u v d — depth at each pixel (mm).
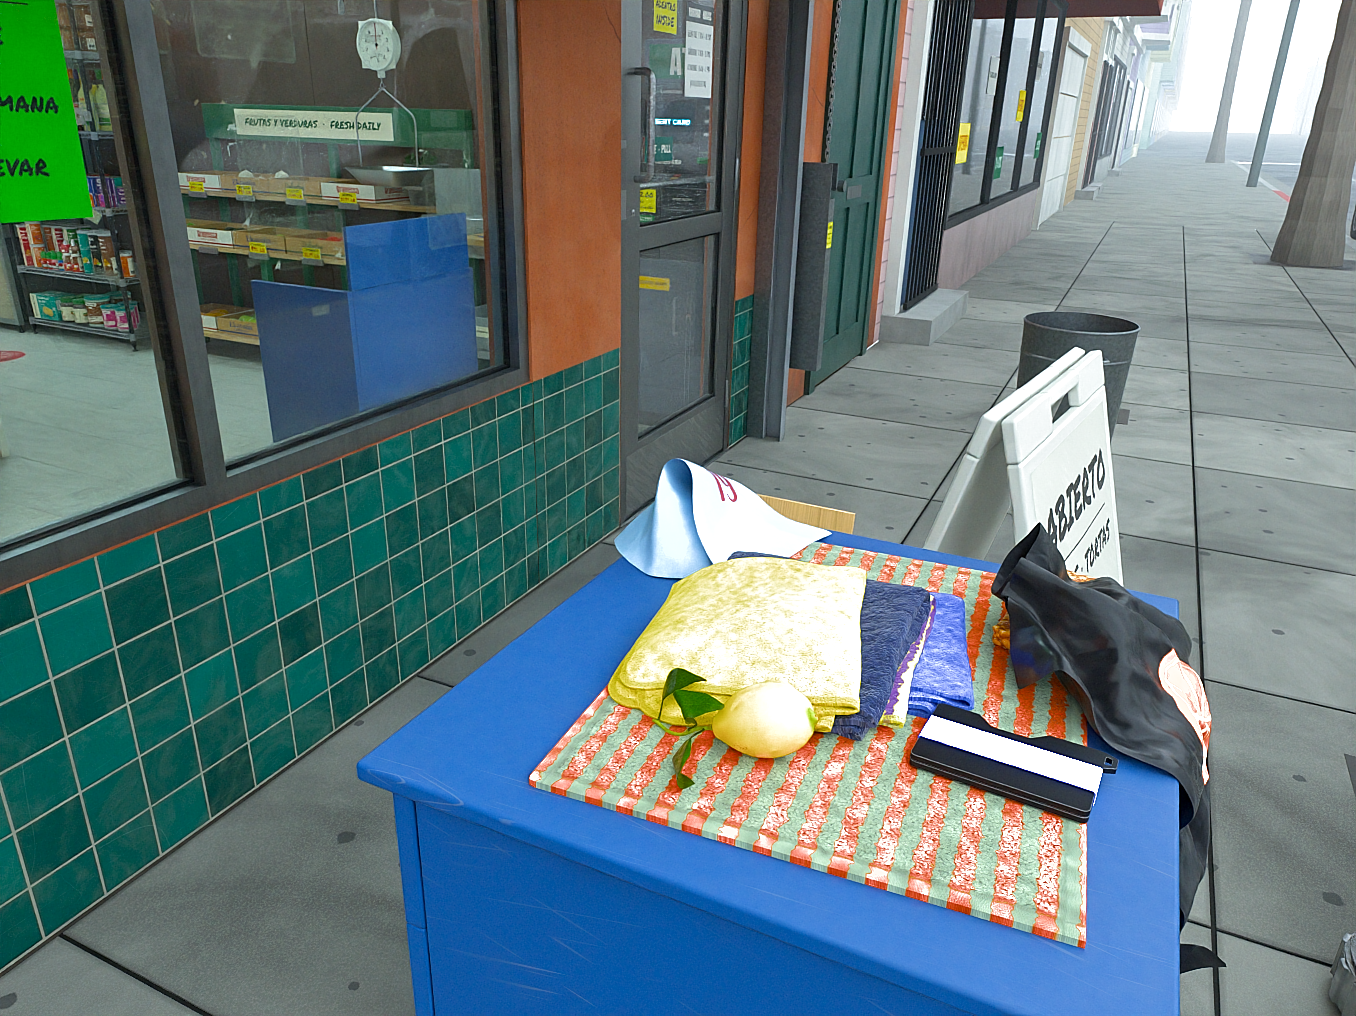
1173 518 3479
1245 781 2094
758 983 445
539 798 484
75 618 1572
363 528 2149
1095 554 1833
